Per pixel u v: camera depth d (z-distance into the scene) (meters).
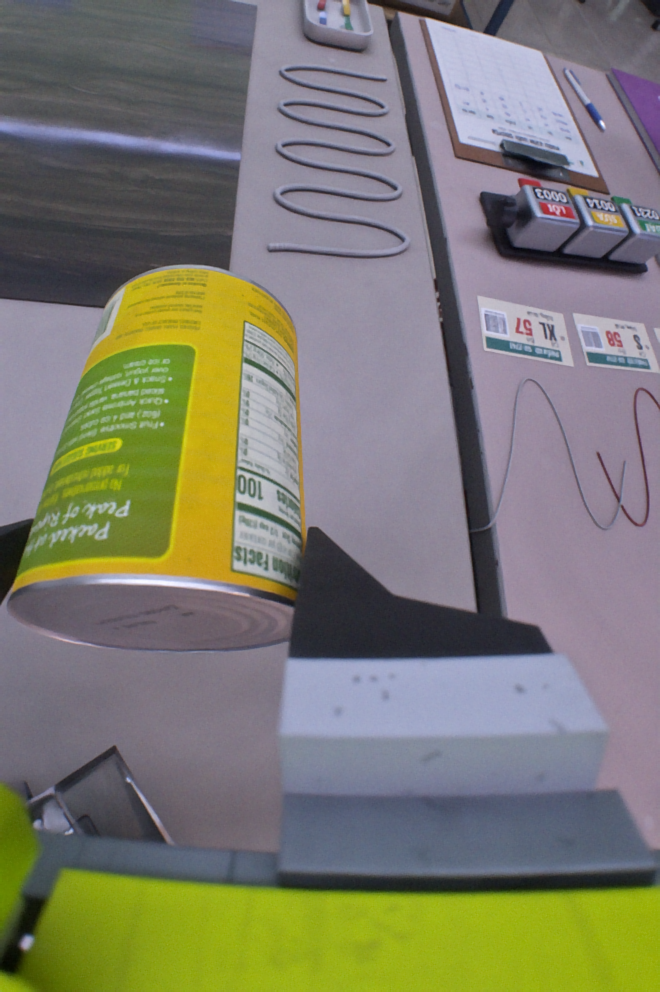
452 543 0.336
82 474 0.106
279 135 0.484
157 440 0.109
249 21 0.568
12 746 0.230
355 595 0.079
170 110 0.464
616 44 3.020
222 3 0.575
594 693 0.308
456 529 0.341
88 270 0.365
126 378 0.123
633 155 0.642
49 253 0.364
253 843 0.234
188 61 0.506
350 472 0.343
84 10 0.512
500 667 0.056
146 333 0.134
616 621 0.335
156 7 0.542
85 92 0.451
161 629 0.118
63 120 0.429
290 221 0.434
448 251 0.465
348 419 0.361
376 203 0.470
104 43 0.492
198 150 0.447
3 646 0.250
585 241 0.466
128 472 0.103
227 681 0.268
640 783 0.287
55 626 0.118
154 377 0.122
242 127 0.474
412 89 0.588
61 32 0.486
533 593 0.332
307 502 0.327
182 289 0.146
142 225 0.394
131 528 0.094
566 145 0.601
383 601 0.077
